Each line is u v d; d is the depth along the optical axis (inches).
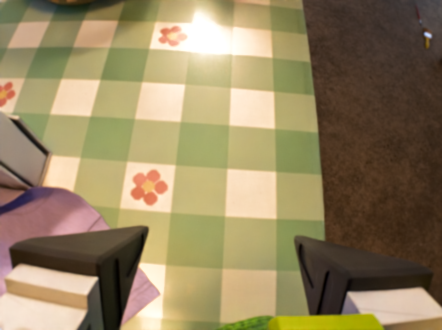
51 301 2.60
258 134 16.55
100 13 19.46
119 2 19.95
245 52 18.73
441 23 66.35
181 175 15.38
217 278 13.56
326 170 48.28
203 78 17.75
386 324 2.38
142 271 13.40
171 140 16.09
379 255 3.75
